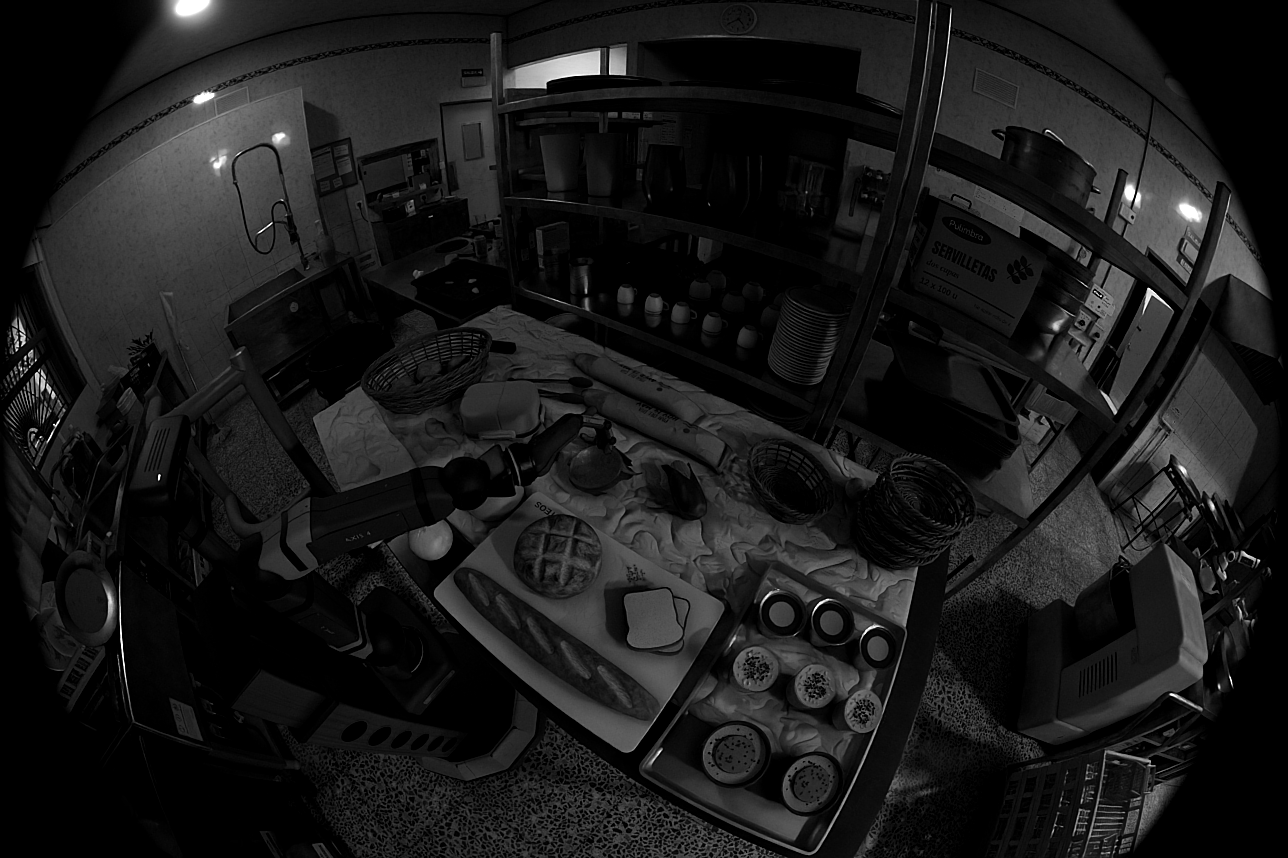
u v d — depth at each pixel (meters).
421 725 0.594
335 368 1.411
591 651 0.486
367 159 2.555
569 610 0.566
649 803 0.874
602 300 1.211
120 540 0.417
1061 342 0.622
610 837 0.775
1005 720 0.870
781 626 0.523
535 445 0.540
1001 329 0.535
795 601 0.552
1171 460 0.960
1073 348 1.655
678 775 0.399
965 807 0.644
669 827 0.808
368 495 0.415
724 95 0.554
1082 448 2.220
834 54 3.091
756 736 0.410
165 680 0.338
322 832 0.478
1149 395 1.373
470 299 1.376
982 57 0.975
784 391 0.905
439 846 0.651
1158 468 1.232
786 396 0.909
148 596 0.462
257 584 0.311
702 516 0.699
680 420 0.853
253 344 1.746
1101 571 1.274
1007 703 0.925
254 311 1.644
